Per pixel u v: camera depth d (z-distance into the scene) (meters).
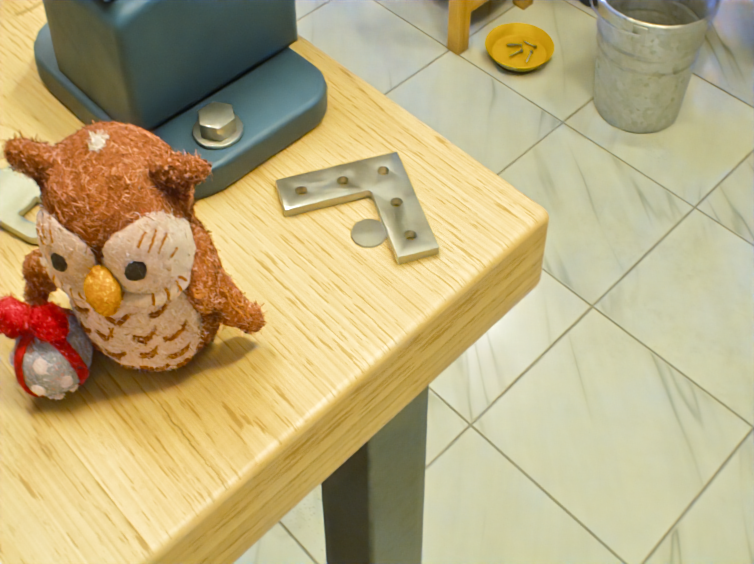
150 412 0.388
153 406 0.390
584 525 1.410
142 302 0.358
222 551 0.381
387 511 0.545
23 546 0.352
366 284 0.429
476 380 1.572
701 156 1.905
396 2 2.242
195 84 0.474
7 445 0.379
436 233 0.449
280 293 0.426
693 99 2.014
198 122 0.472
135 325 0.369
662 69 1.840
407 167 0.477
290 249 0.443
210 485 0.367
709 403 1.541
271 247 0.444
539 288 1.694
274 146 0.478
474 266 0.436
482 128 1.962
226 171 0.461
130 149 0.346
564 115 1.985
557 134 1.948
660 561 1.374
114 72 0.450
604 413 1.530
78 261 0.350
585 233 1.776
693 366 1.586
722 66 2.083
